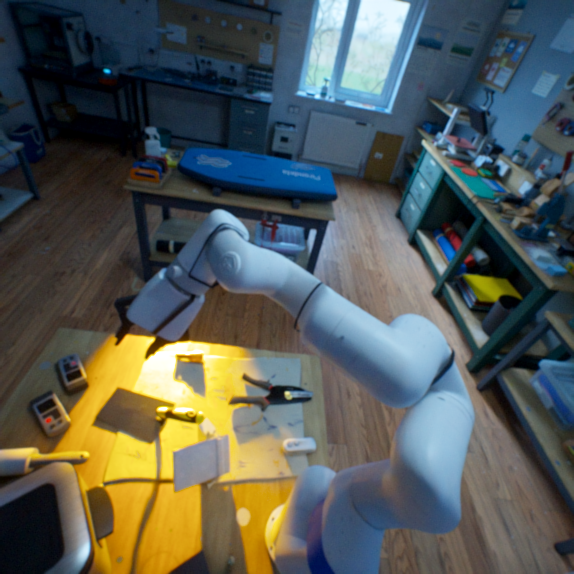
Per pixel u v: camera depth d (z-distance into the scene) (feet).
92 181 11.246
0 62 10.466
